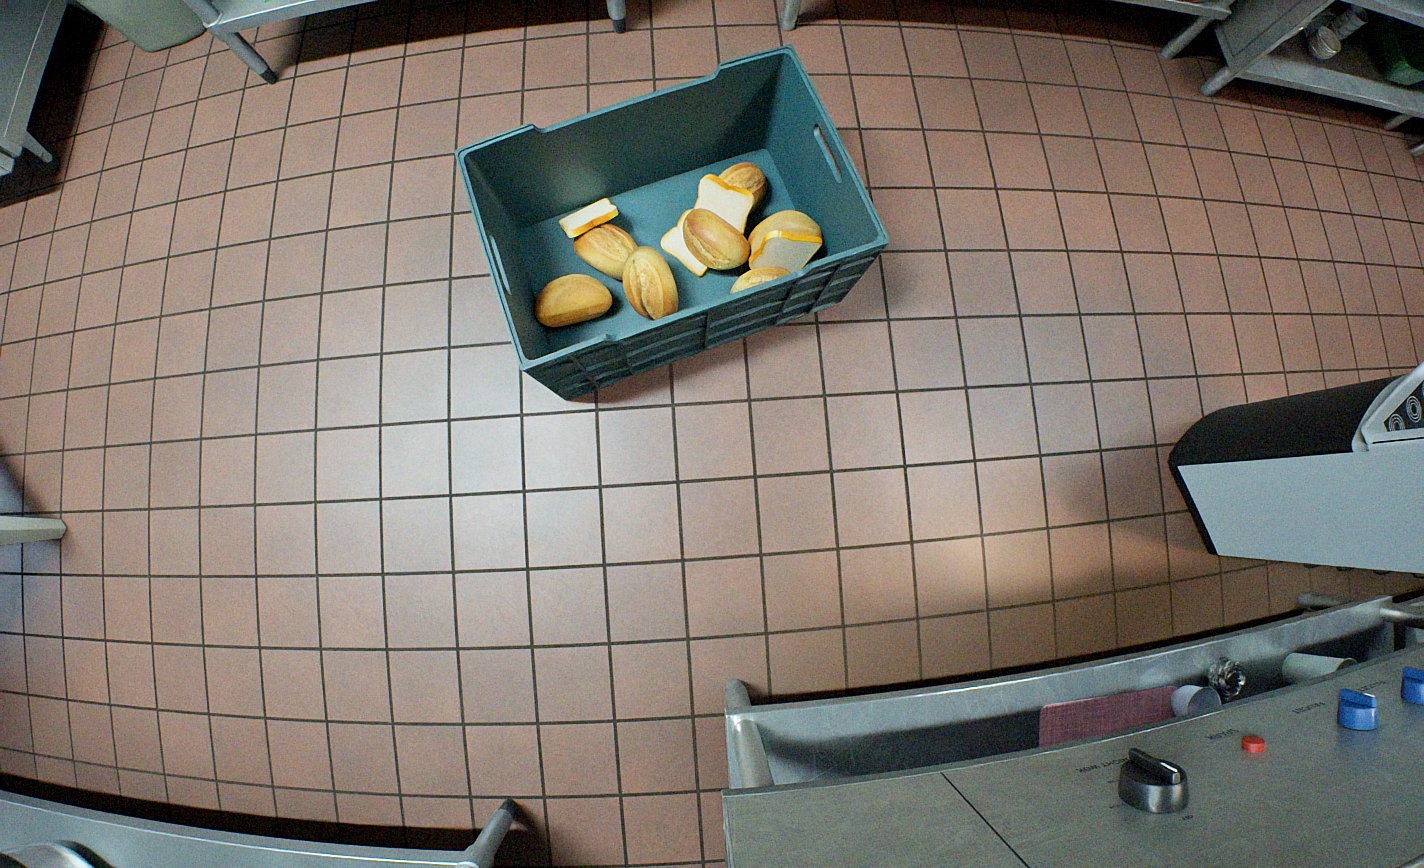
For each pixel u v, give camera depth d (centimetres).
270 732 99.5
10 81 93.6
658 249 111.0
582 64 117.1
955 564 105.0
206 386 107.8
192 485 105.3
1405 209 117.4
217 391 107.7
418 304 110.2
